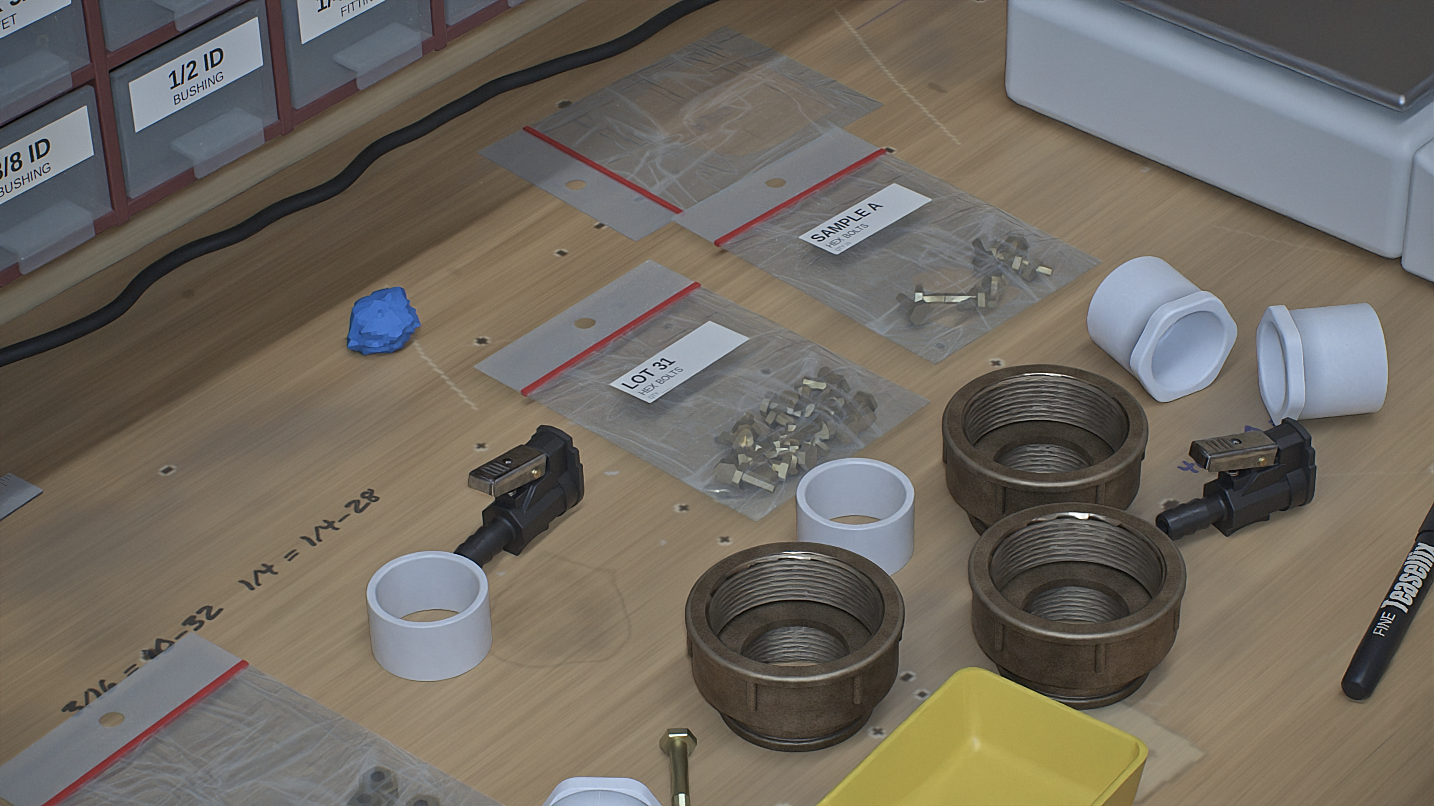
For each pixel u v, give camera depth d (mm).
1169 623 1217
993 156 1522
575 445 1361
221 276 1461
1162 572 1225
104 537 1321
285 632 1274
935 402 1378
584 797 1137
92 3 1202
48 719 1238
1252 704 1230
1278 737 1216
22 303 1447
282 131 1299
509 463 1288
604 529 1318
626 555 1305
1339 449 1347
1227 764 1205
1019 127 1540
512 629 1272
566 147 1532
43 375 1406
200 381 1401
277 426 1375
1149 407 1372
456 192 1508
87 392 1396
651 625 1272
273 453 1361
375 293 1422
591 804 1134
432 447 1362
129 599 1291
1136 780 1165
